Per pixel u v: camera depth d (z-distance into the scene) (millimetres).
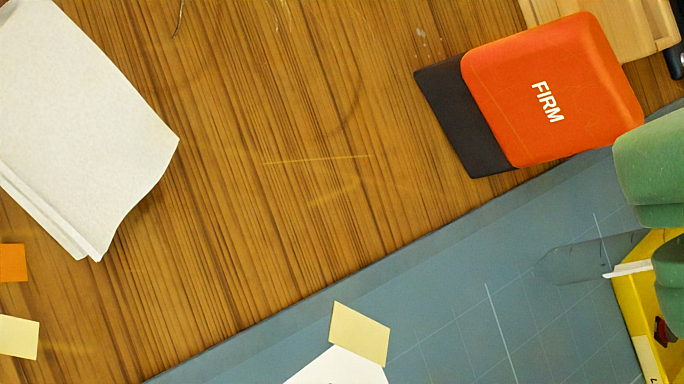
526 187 464
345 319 364
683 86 619
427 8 444
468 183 439
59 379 285
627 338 503
